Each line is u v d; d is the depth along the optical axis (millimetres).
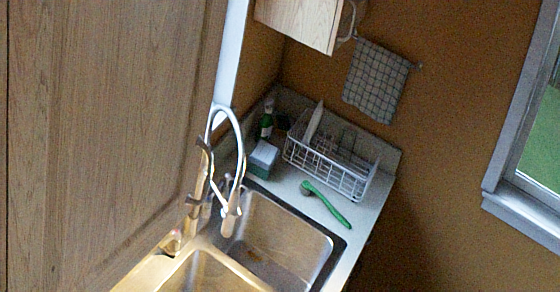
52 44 729
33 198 793
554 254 1602
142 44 873
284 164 2184
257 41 2127
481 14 1702
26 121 728
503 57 1666
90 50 780
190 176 1182
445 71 1862
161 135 1020
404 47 1976
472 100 1796
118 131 903
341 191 2012
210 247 1847
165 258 1814
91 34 770
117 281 1089
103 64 813
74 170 847
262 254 2081
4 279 807
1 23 641
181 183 1162
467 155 1852
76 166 848
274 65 2371
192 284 1895
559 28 1535
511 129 1676
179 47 964
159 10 878
